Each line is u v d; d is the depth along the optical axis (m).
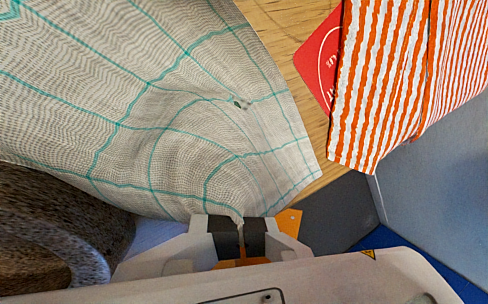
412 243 1.256
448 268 1.035
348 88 0.160
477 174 0.513
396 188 0.917
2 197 0.067
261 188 0.100
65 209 0.082
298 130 0.159
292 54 0.132
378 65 0.170
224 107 0.102
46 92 0.072
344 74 0.151
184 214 0.083
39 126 0.072
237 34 0.107
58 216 0.078
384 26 0.157
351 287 0.061
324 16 0.132
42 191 0.080
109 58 0.085
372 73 0.170
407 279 0.081
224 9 0.097
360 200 1.168
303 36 0.131
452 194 0.642
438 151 0.564
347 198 1.081
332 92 0.162
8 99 0.067
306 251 0.076
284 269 0.055
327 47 0.142
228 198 0.074
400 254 0.098
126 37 0.087
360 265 0.074
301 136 0.164
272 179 0.125
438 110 0.266
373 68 0.168
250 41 0.112
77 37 0.078
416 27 0.178
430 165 0.630
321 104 0.161
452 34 0.212
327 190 0.953
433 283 0.089
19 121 0.069
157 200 0.081
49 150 0.074
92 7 0.078
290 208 0.861
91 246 0.084
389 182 0.931
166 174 0.075
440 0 0.168
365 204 1.223
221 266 0.777
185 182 0.074
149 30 0.090
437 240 0.952
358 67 0.157
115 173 0.080
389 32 0.162
